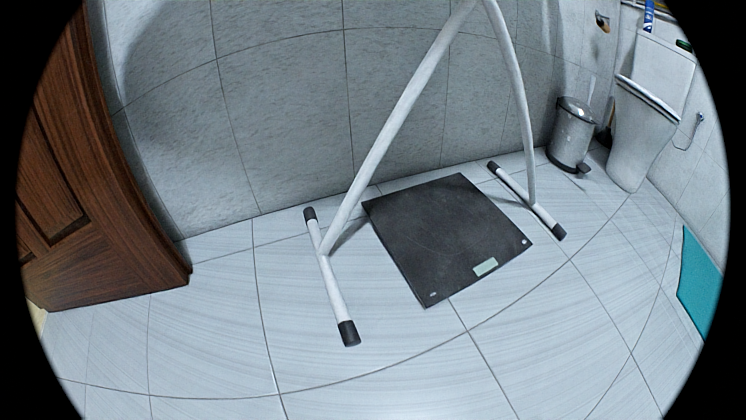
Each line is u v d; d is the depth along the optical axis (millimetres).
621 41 563
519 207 603
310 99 478
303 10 345
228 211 565
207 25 284
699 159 312
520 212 589
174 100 346
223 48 332
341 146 577
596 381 232
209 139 437
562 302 389
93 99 153
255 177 541
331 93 486
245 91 411
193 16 255
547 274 446
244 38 339
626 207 578
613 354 256
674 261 346
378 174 668
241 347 361
